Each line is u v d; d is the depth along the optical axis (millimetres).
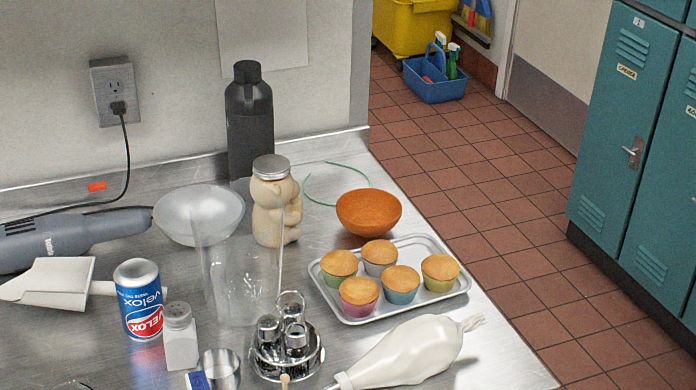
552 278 2708
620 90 2430
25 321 1179
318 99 1546
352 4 1463
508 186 3201
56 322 1179
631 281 2608
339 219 1357
